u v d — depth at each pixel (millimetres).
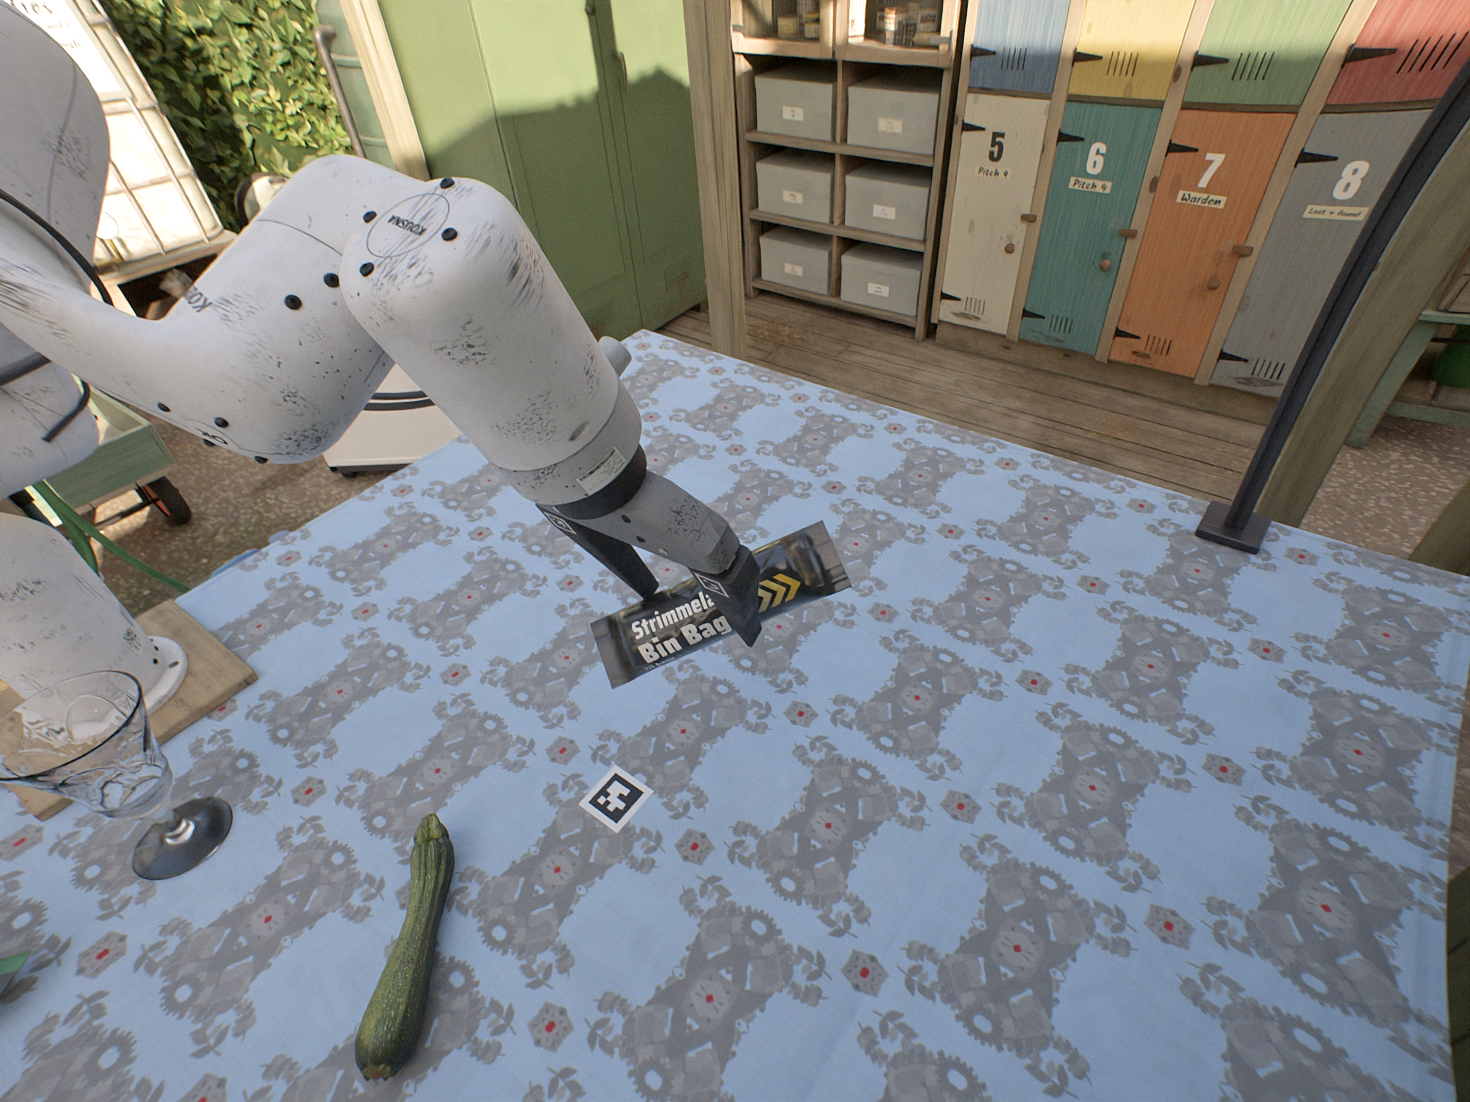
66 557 707
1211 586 831
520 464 360
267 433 319
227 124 4093
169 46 3865
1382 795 653
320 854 671
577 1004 570
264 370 309
